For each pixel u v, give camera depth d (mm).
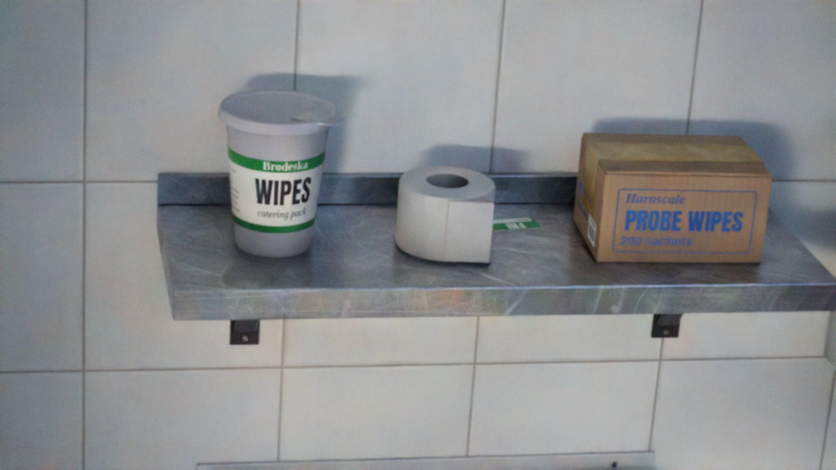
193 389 2057
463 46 1971
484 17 1963
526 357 2110
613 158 1897
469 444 2137
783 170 2082
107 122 1936
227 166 1974
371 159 1998
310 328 2054
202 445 2082
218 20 1918
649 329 2124
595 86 2011
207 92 1942
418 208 1861
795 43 2031
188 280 1797
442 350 2090
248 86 1947
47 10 1885
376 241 1912
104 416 2051
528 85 1998
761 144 2066
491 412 2127
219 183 1966
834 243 2124
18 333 2000
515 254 1903
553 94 2006
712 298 1872
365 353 2076
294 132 1794
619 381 2140
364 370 2083
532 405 2133
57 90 1915
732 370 2160
